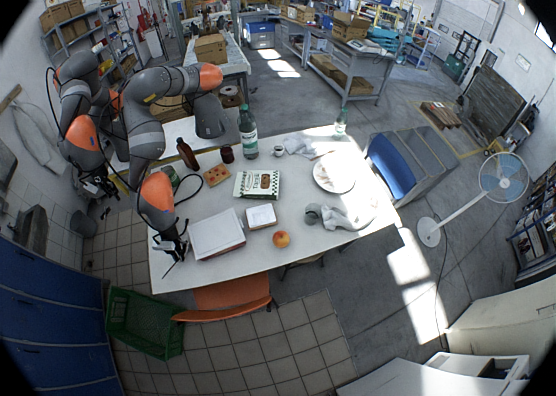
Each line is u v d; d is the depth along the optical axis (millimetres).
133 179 551
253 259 753
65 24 677
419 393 453
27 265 437
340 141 1093
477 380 250
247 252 768
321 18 2378
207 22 1768
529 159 2016
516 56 1294
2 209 389
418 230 1550
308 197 900
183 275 707
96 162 487
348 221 792
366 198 898
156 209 567
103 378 590
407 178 948
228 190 916
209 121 1035
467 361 560
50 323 440
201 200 888
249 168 983
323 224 832
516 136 1809
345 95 2272
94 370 565
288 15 2799
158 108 1760
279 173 968
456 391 291
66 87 352
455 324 971
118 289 1040
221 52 1507
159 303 1122
